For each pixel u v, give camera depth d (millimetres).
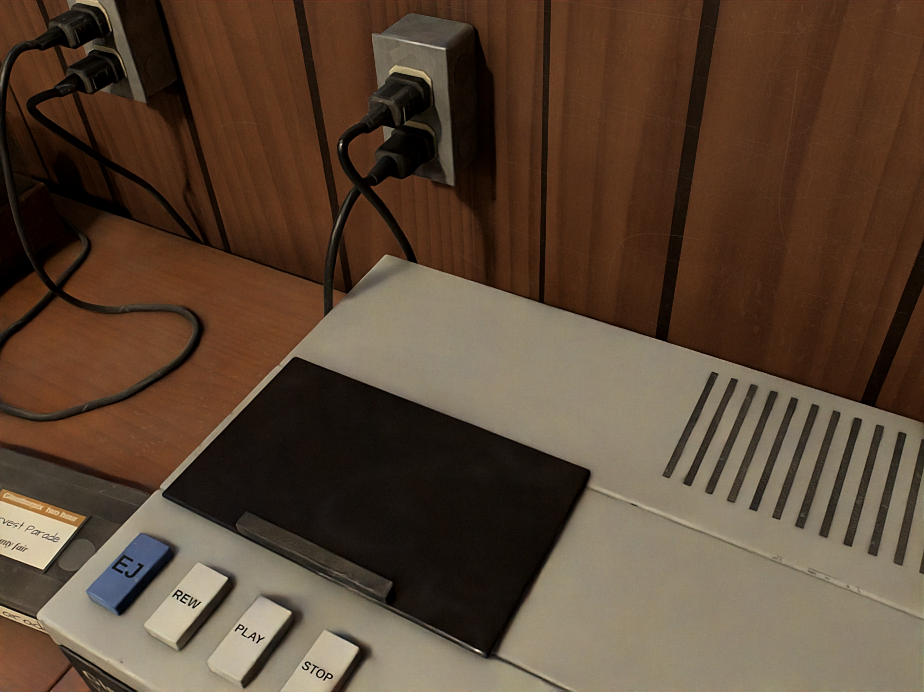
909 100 478
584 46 554
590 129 591
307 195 780
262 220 837
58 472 635
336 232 562
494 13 572
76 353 765
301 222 809
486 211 685
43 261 866
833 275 569
